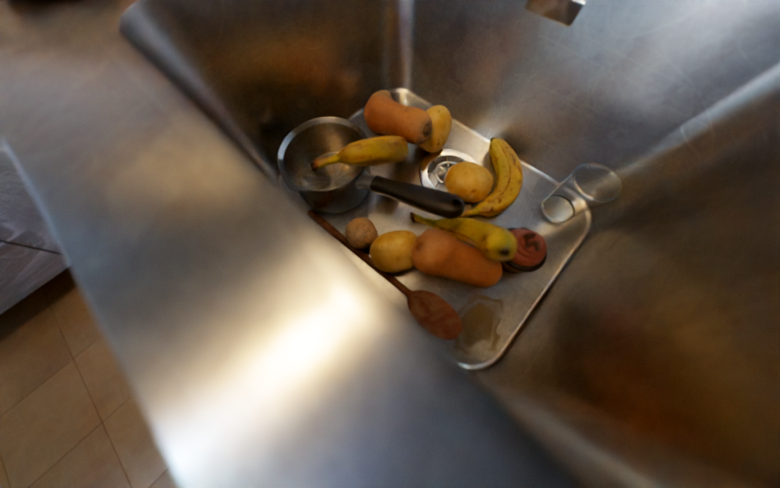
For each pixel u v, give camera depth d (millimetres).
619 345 165
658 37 208
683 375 123
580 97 274
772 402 93
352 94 400
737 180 188
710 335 126
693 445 102
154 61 193
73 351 960
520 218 346
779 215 142
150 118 135
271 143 347
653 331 153
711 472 92
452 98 394
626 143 273
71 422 869
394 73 425
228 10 226
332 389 83
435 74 386
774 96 184
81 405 888
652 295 173
